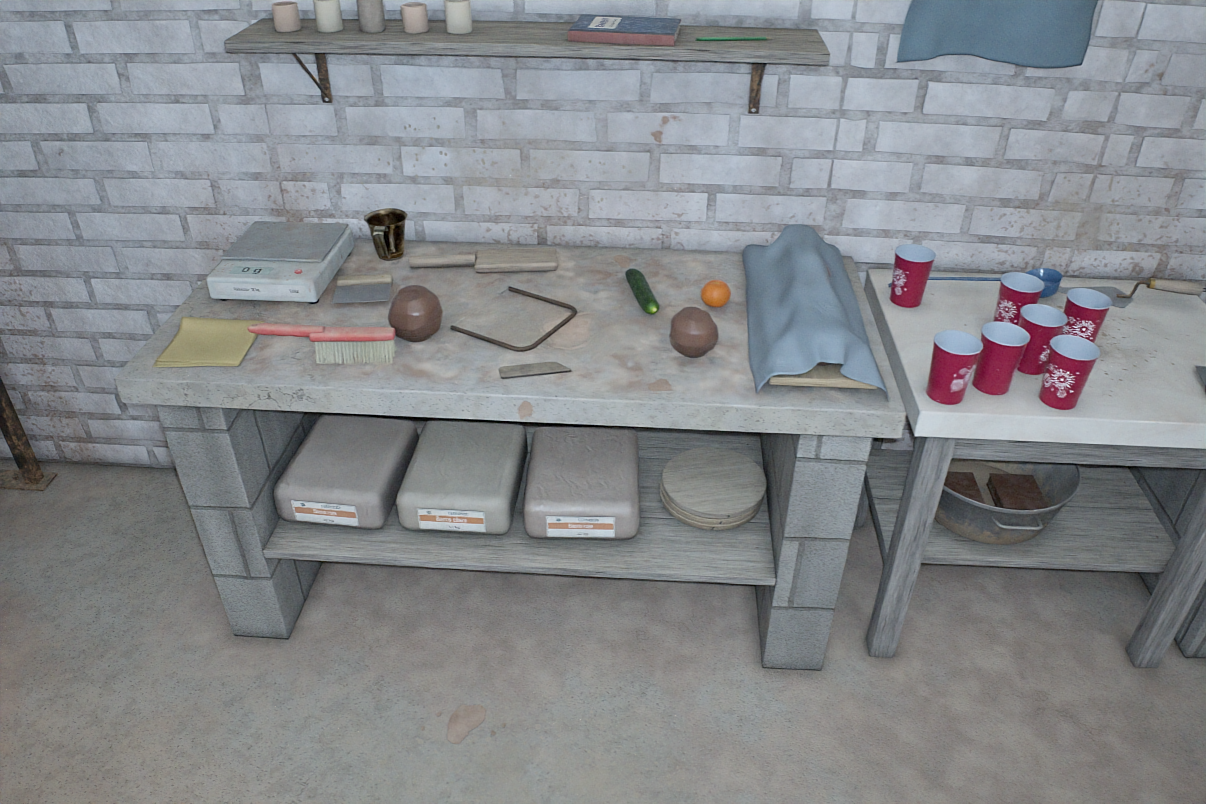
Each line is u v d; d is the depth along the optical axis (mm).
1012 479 2217
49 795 1836
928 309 2034
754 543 2057
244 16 1954
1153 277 2168
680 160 2079
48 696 2038
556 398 1683
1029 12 1768
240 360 1767
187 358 1766
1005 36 1810
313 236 2069
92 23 1976
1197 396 1760
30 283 2373
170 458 2694
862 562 2429
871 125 2009
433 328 1826
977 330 1960
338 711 2026
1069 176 2038
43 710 2007
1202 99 1922
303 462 2104
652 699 2065
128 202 2222
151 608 2265
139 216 2242
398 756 1935
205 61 2016
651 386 1714
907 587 2028
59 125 2116
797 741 1976
